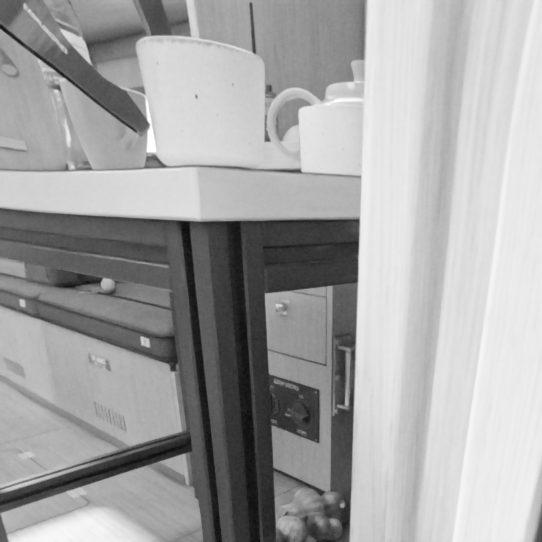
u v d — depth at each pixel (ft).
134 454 4.200
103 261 1.314
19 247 1.628
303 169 1.901
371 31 0.539
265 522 1.401
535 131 0.460
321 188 1.142
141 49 1.166
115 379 5.579
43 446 6.073
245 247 1.094
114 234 1.240
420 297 0.607
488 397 0.572
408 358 0.639
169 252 1.118
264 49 4.334
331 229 1.242
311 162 1.852
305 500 4.350
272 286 1.173
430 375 0.644
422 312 0.615
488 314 0.543
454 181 0.548
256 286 1.143
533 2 0.463
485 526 0.629
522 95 0.459
